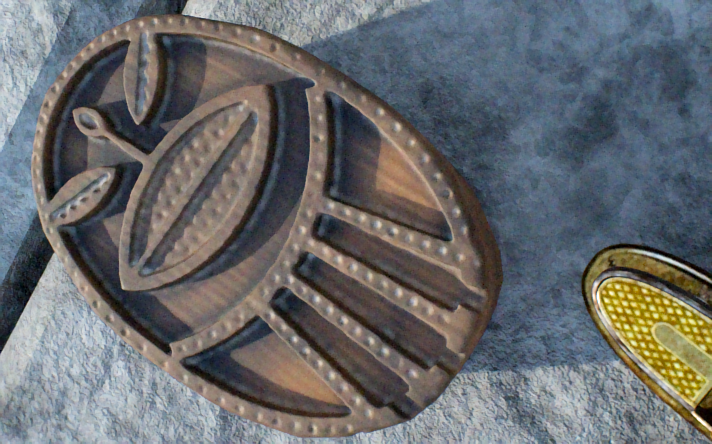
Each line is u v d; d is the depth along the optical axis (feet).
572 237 0.561
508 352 0.571
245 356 0.530
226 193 0.537
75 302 0.715
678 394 0.408
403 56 0.618
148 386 0.680
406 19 0.619
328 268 0.513
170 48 0.570
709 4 0.536
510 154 0.582
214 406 0.656
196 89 0.560
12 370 0.746
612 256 0.476
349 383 0.490
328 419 0.493
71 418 0.708
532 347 0.565
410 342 0.490
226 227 0.530
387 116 0.495
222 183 0.539
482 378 0.577
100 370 0.700
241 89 0.534
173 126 0.564
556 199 0.567
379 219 0.492
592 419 0.545
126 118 0.579
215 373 0.537
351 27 0.636
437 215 0.490
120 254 0.559
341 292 0.509
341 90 0.507
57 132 0.599
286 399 0.517
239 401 0.517
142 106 0.565
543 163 0.572
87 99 0.593
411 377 0.477
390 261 0.499
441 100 0.604
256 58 0.544
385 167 0.505
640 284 0.419
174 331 0.551
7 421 0.734
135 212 0.557
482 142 0.590
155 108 0.564
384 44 0.625
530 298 0.568
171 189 0.553
